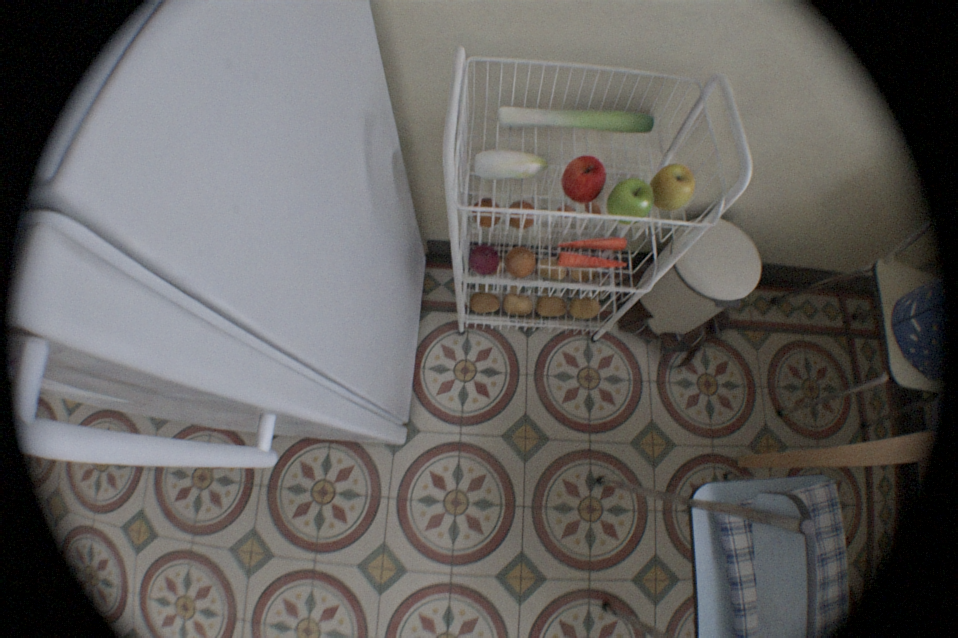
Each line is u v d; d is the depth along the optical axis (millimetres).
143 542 1126
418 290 1268
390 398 947
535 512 1183
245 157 314
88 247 190
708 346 1345
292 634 1066
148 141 211
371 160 674
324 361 524
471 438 1246
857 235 1108
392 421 996
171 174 234
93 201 178
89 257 182
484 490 1200
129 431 1231
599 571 1133
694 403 1285
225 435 1236
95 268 185
